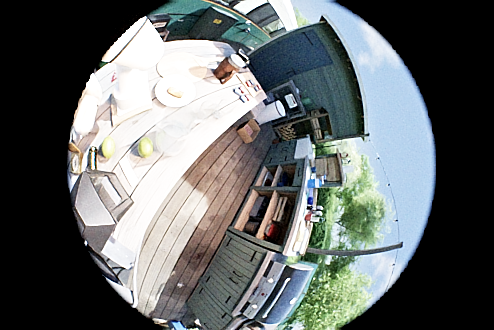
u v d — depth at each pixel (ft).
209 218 3.665
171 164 1.061
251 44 7.557
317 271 13.858
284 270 1.957
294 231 2.610
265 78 6.560
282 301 1.112
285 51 4.211
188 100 1.180
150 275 1.040
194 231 3.098
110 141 0.349
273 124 8.147
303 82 5.630
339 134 7.089
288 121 8.136
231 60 1.223
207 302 1.362
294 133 8.182
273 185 4.841
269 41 3.840
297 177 4.201
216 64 1.594
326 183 4.728
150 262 1.388
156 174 0.902
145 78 0.478
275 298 1.179
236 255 2.943
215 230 3.754
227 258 2.963
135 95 0.454
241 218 4.422
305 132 8.776
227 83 1.841
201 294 1.710
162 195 0.928
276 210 4.157
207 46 1.328
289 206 4.801
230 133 4.937
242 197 5.144
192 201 3.273
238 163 5.171
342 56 2.463
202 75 1.342
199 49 1.191
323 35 1.871
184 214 2.954
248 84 2.253
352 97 4.311
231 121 1.877
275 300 1.123
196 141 1.346
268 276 1.907
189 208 3.140
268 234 3.379
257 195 5.426
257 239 3.142
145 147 0.687
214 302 1.376
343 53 2.216
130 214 0.550
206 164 3.882
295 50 3.868
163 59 0.689
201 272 2.678
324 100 5.849
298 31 2.437
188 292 1.722
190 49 1.031
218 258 3.088
